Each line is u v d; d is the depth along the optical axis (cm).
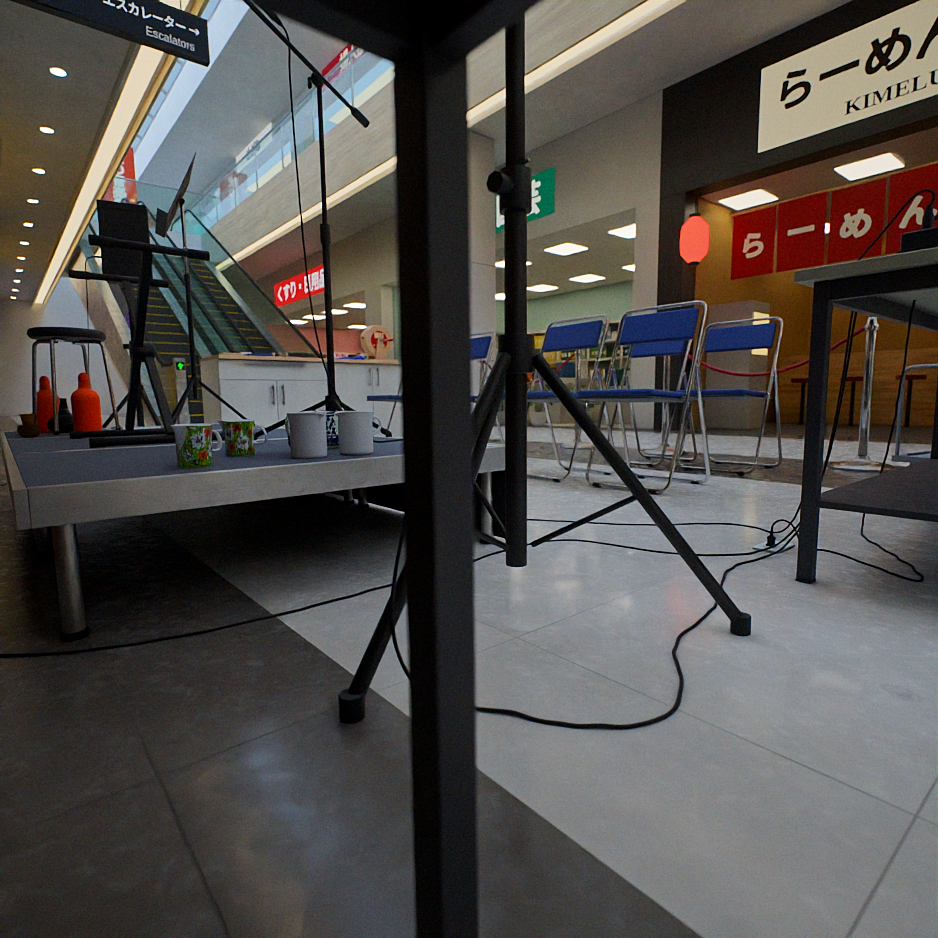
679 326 267.9
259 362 454.3
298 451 141.2
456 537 34.2
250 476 121.7
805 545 133.7
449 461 33.3
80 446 191.8
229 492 119.2
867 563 147.4
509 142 100.6
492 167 834.8
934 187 514.7
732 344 336.9
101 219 351.0
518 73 98.9
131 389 229.2
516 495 107.6
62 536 104.8
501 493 175.1
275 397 467.6
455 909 36.8
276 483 125.5
